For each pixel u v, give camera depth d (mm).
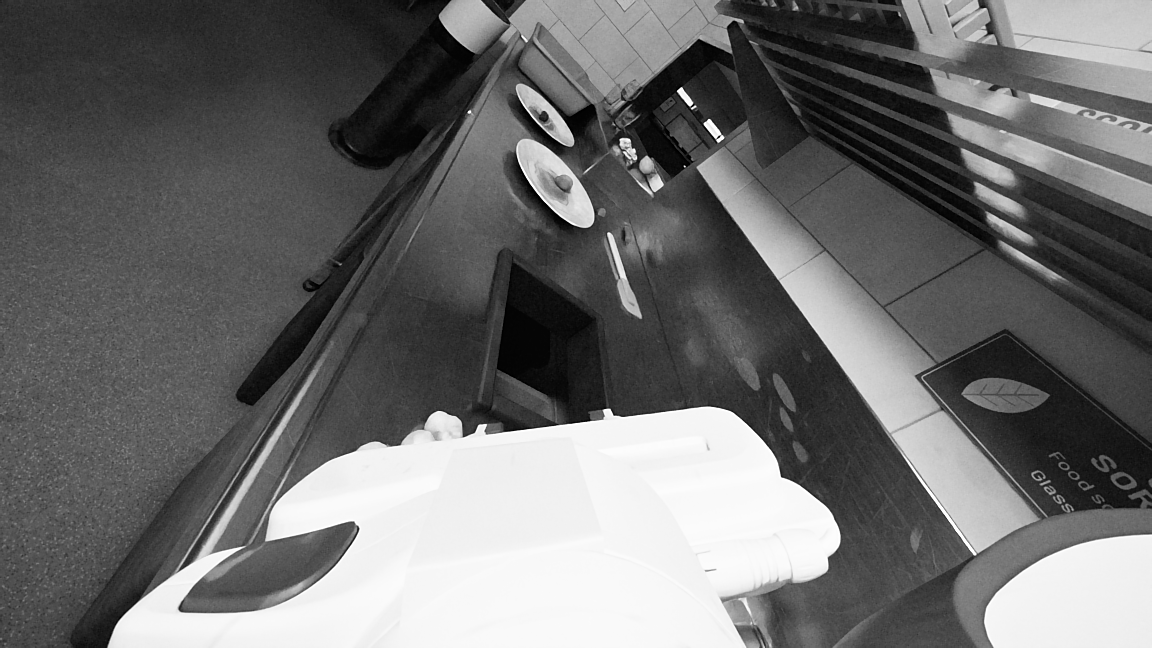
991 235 588
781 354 690
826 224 816
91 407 740
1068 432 437
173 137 1178
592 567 60
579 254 819
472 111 826
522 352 870
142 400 795
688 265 986
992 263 584
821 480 543
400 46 2832
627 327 772
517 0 1897
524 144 927
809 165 951
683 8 1996
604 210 1105
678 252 1042
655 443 162
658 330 884
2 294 745
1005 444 462
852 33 498
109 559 654
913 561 443
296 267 1212
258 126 1440
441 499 78
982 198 511
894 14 452
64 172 931
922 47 404
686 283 951
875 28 473
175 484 758
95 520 667
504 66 1342
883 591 444
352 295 352
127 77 1188
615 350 677
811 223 842
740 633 88
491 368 423
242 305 1036
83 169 962
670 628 55
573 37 2010
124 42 1252
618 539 69
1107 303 434
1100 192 335
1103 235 365
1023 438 455
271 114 1522
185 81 1329
